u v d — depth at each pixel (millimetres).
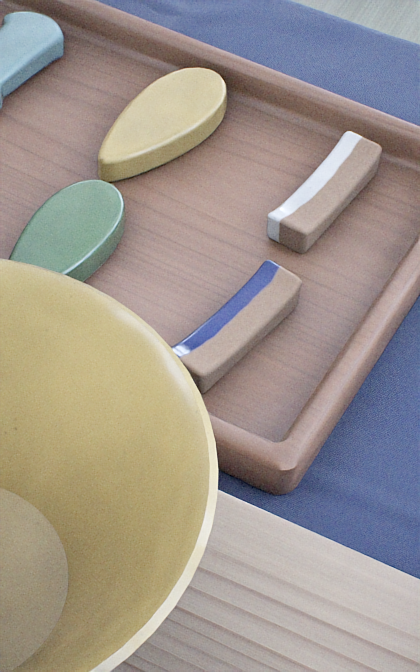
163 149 491
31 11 530
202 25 556
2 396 301
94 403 292
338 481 429
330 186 483
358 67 544
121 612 258
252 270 470
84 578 288
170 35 523
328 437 439
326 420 422
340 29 558
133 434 285
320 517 421
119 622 253
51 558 298
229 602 306
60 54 526
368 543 416
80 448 295
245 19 559
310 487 427
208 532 256
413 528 420
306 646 300
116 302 287
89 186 474
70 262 453
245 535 316
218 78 510
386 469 432
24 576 295
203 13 561
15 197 486
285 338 453
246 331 443
